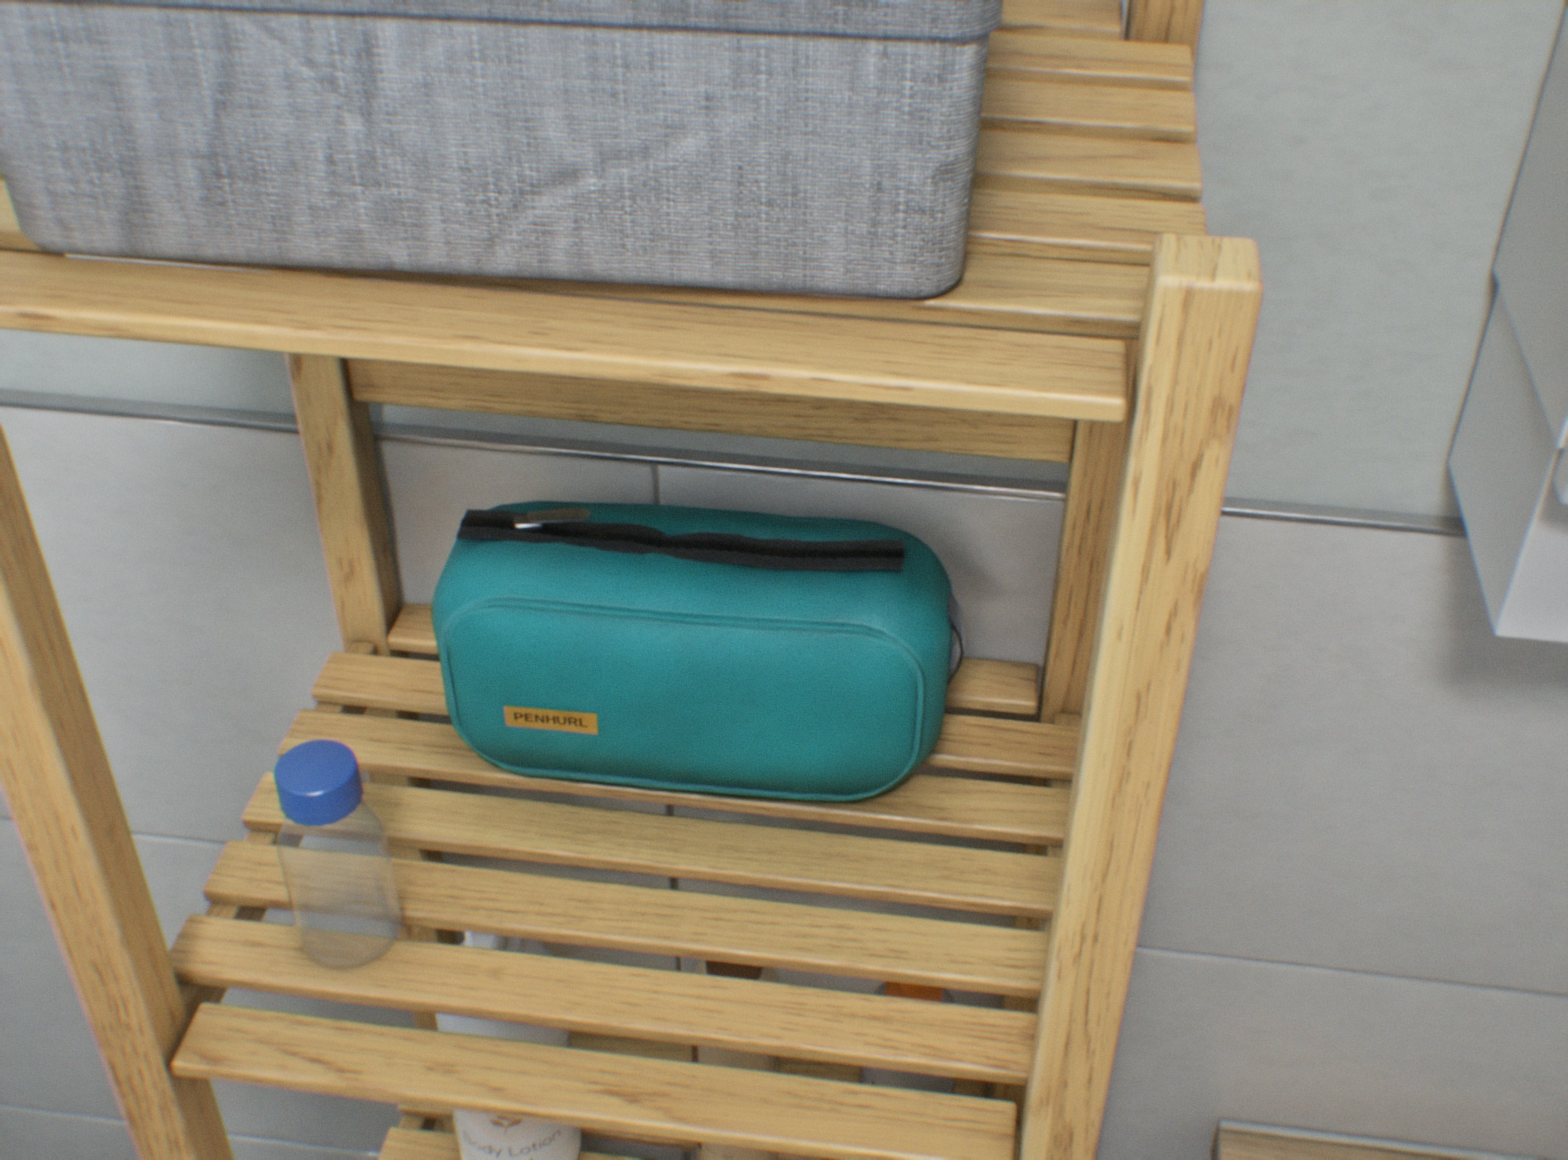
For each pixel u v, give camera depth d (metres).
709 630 0.726
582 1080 0.674
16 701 0.563
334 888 0.749
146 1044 0.670
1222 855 0.947
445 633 0.740
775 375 0.451
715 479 0.842
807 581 0.732
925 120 0.443
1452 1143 1.069
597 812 0.786
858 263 0.470
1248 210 0.731
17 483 0.537
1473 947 0.964
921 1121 0.661
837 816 0.790
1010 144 0.561
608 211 0.466
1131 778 0.518
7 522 0.534
